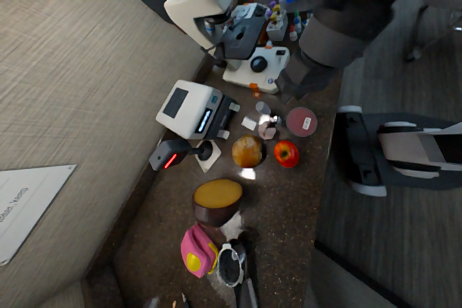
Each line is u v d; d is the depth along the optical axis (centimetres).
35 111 26.7
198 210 26.4
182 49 50.8
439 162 36.9
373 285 68.3
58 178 30.6
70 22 28.3
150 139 46.8
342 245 81.1
